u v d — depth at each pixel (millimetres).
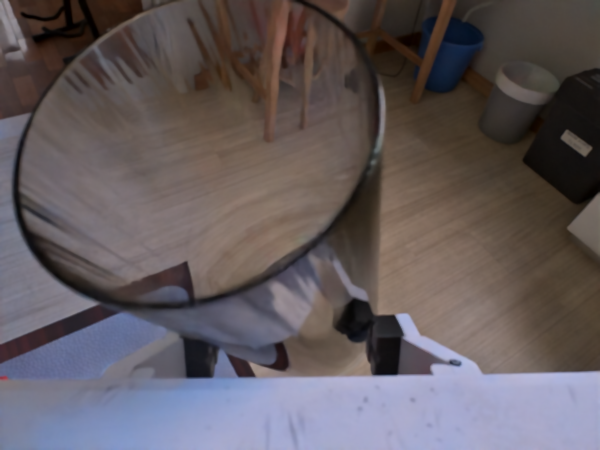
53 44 1916
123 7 2207
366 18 2002
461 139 1808
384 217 1470
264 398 96
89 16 1825
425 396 97
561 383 102
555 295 1341
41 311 1115
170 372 132
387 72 2088
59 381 101
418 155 1706
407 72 2110
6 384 100
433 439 86
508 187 1645
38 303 1128
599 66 1597
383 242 1398
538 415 92
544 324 1268
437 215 1505
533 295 1331
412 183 1596
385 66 2123
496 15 1870
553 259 1436
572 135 1530
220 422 89
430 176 1633
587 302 1338
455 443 85
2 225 1271
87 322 431
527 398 97
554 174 1649
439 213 1513
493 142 1821
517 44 1837
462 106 1972
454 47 1812
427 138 1784
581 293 1358
